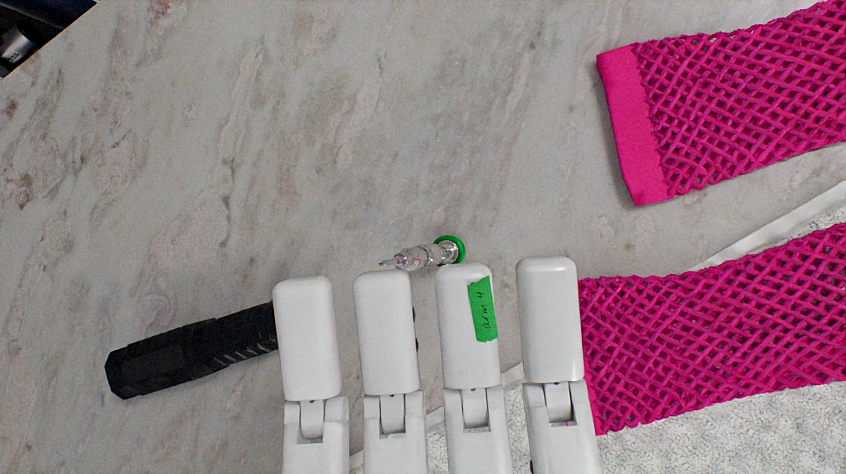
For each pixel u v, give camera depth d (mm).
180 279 382
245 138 370
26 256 415
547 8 323
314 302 135
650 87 301
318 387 137
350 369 353
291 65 362
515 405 324
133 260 391
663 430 305
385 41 347
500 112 330
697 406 299
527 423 138
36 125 412
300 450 134
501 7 329
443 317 135
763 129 288
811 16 283
